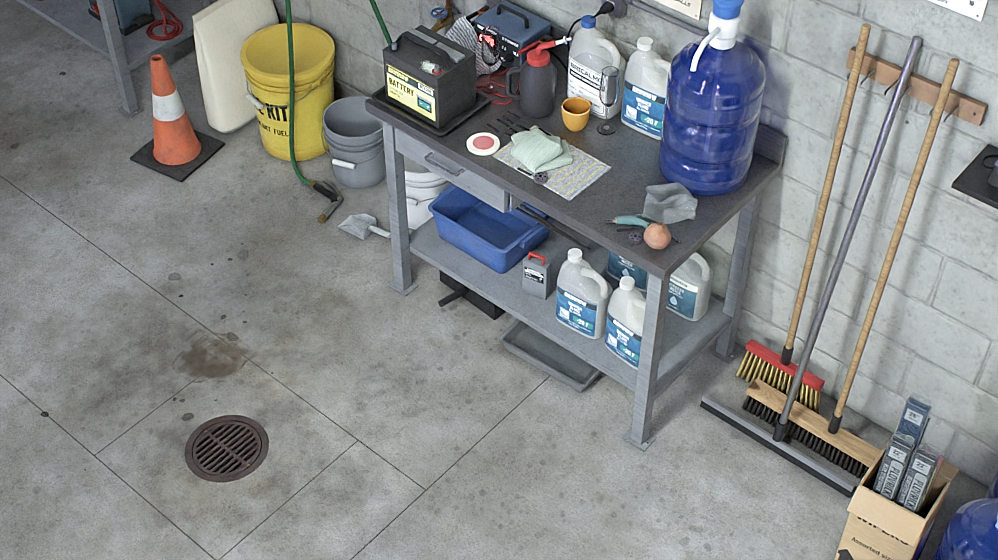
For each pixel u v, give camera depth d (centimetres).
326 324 463.0
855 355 392.8
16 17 597.8
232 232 496.6
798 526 402.2
